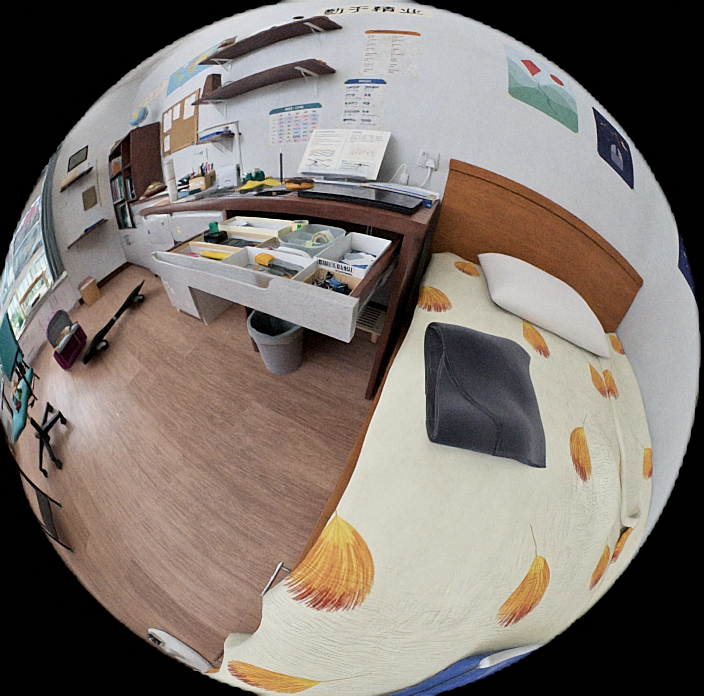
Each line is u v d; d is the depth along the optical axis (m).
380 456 0.310
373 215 0.469
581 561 0.115
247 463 0.751
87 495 0.410
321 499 0.696
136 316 1.253
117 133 0.625
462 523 0.235
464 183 0.701
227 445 0.786
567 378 0.435
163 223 0.754
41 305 0.707
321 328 0.350
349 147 0.728
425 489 0.269
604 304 0.645
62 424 0.563
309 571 0.198
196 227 0.703
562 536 0.180
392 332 0.828
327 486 0.730
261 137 0.862
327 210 0.500
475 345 0.403
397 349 0.758
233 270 0.366
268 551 0.543
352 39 0.309
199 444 0.767
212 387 0.957
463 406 0.330
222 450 0.769
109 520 0.399
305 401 0.964
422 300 0.616
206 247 0.496
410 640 0.111
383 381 0.664
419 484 0.273
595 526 0.158
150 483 0.601
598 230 0.502
